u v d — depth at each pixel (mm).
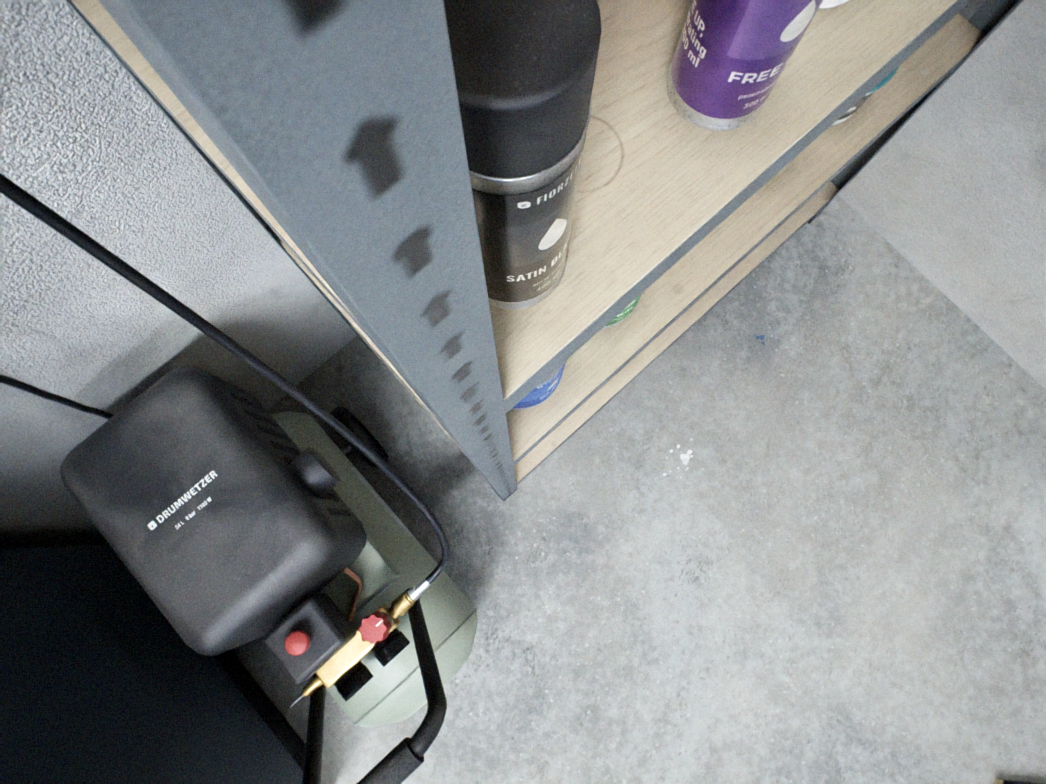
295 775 1108
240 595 745
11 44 488
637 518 1289
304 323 1153
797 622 1254
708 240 842
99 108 575
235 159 101
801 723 1221
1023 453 1316
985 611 1260
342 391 1333
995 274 1241
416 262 148
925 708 1227
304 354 1249
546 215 294
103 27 441
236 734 1055
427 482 1300
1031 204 1088
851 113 854
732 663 1240
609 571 1270
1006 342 1336
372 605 963
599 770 1205
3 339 699
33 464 908
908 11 446
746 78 379
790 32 347
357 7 80
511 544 1279
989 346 1357
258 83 78
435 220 139
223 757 985
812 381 1341
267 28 73
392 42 89
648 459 1310
